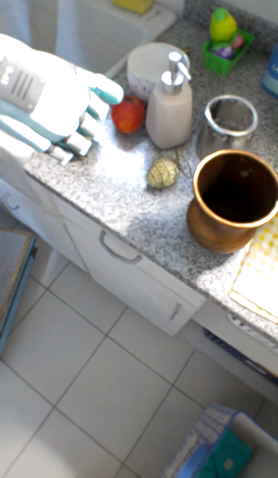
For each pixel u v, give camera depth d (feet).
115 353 4.185
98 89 1.063
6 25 3.394
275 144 2.039
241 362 3.896
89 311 4.403
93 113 1.081
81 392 3.981
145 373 4.091
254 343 2.790
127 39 2.733
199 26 2.528
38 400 3.928
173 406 3.936
